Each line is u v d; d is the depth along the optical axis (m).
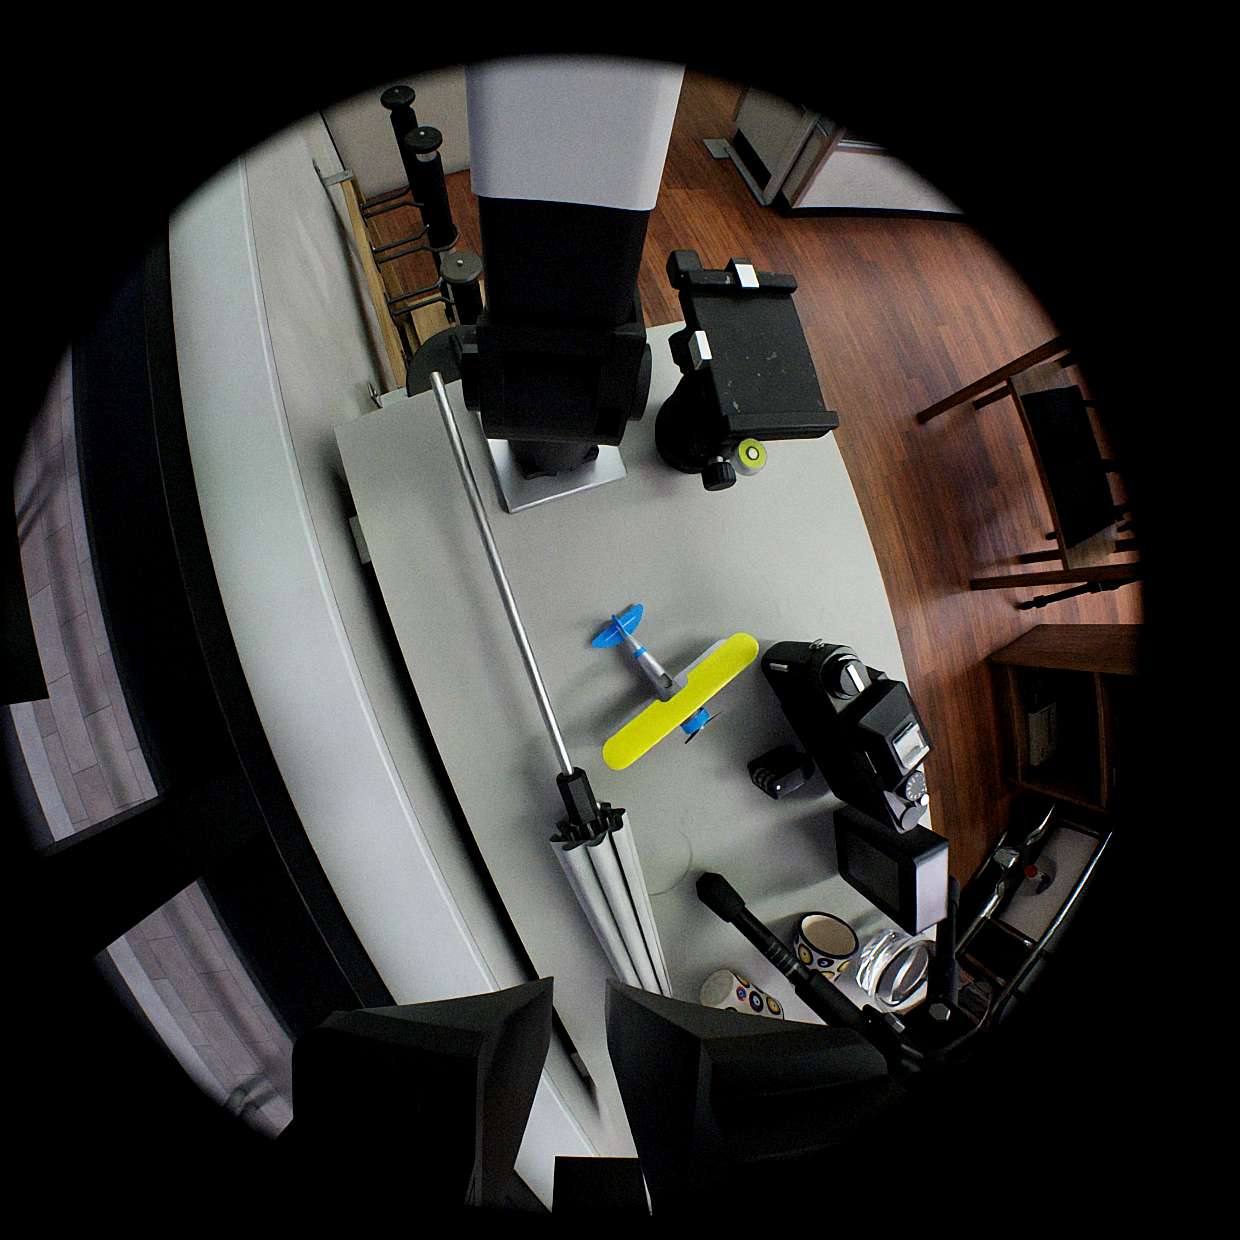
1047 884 0.932
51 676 0.915
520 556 0.285
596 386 0.150
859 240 1.040
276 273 0.269
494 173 0.083
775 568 0.296
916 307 1.056
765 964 0.304
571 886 0.292
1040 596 1.030
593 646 0.283
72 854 0.101
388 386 0.651
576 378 0.148
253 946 0.210
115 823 0.129
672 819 0.295
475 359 0.154
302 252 0.347
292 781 0.237
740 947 0.302
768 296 0.179
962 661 1.085
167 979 0.955
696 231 1.006
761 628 0.296
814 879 0.304
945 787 1.091
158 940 0.952
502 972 0.277
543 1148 0.254
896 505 1.058
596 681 0.290
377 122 0.732
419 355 0.384
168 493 0.203
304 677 0.237
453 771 0.285
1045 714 1.012
